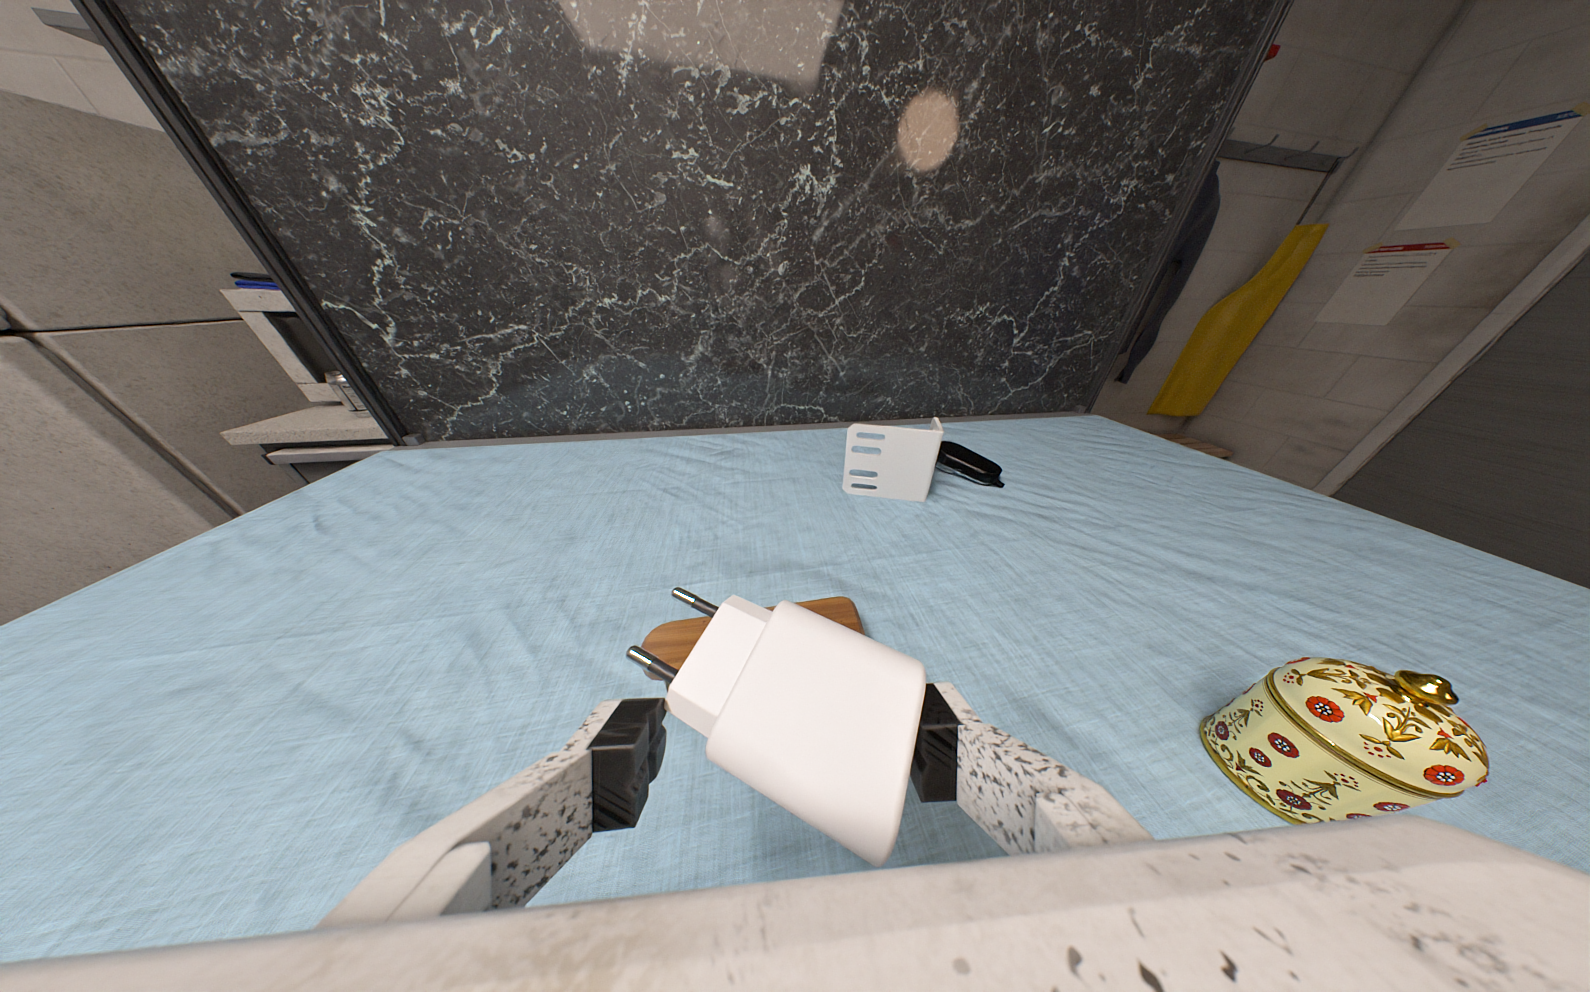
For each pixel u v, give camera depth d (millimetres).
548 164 480
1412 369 1335
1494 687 277
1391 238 1358
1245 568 394
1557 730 250
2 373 547
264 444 742
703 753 223
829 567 376
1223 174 1338
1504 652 306
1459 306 1239
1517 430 1161
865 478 493
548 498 479
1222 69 584
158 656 268
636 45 440
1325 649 304
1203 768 223
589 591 337
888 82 507
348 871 174
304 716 235
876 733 66
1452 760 154
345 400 758
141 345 668
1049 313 759
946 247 643
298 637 285
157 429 678
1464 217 1218
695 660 85
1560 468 1103
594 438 672
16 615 747
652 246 552
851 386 754
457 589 334
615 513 452
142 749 216
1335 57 1202
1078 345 819
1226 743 220
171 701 240
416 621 302
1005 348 783
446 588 335
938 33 490
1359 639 314
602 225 526
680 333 628
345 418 780
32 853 176
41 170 584
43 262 580
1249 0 543
